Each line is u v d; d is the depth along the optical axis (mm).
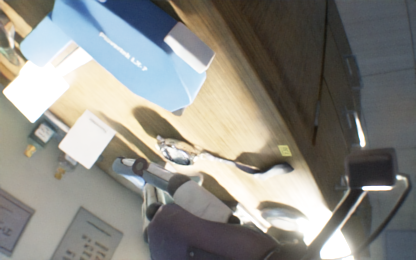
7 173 480
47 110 477
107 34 202
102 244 641
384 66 1045
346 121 664
